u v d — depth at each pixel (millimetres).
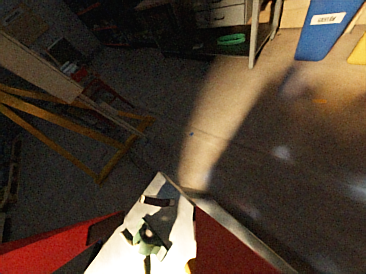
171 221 410
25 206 2228
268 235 910
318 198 896
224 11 1252
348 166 910
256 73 1589
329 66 1279
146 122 1877
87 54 4717
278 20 1699
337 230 801
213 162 1297
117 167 1790
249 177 1115
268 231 919
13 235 2001
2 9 3205
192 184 1279
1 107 894
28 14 3485
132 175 1624
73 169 2170
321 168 960
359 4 915
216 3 1237
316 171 964
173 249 373
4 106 902
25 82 3921
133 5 2519
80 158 2236
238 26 1879
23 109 962
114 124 2302
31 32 3642
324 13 1031
